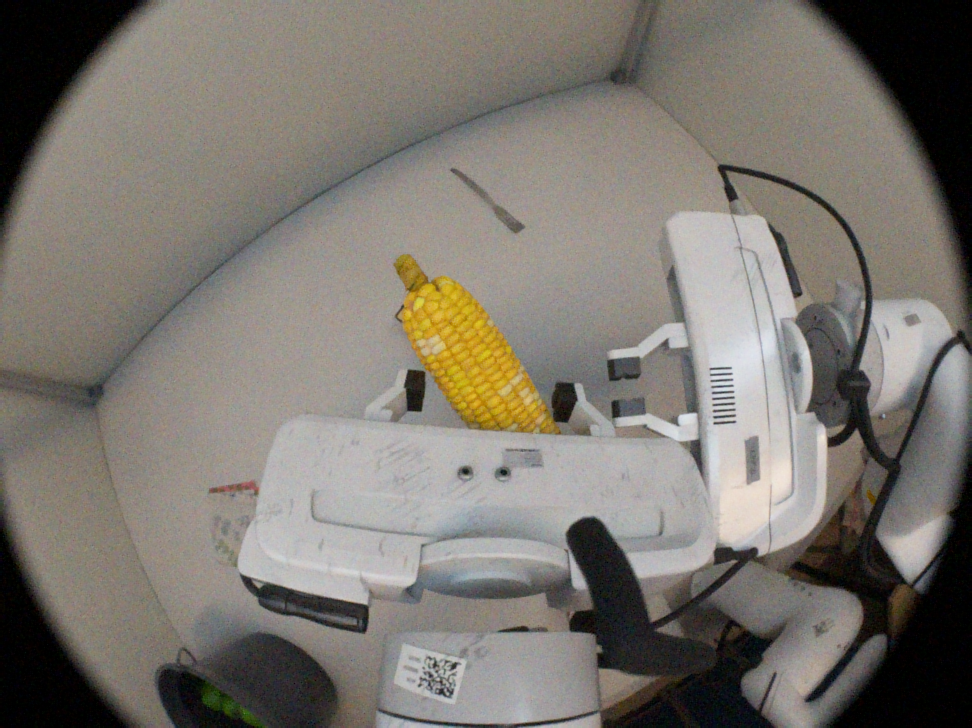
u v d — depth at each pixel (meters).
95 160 0.240
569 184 0.612
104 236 0.348
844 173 0.334
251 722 0.273
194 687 0.330
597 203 0.603
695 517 0.125
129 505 0.536
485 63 0.515
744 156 0.538
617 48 0.570
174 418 0.566
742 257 0.165
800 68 0.279
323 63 0.372
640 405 0.178
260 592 0.103
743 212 0.177
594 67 0.618
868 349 0.112
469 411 0.196
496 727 0.061
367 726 0.447
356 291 0.590
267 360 0.576
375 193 0.625
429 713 0.065
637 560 0.107
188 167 0.382
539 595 0.494
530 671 0.073
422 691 0.070
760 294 0.159
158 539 0.522
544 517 0.133
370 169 0.637
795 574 1.107
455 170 0.620
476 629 0.487
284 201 0.589
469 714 0.063
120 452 0.559
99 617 0.311
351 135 0.540
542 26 0.463
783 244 0.164
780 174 0.479
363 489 0.132
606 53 0.580
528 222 0.600
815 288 0.538
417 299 0.188
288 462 0.136
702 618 0.456
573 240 0.591
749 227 0.163
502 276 0.583
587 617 0.389
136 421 0.569
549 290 0.576
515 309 0.573
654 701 1.047
